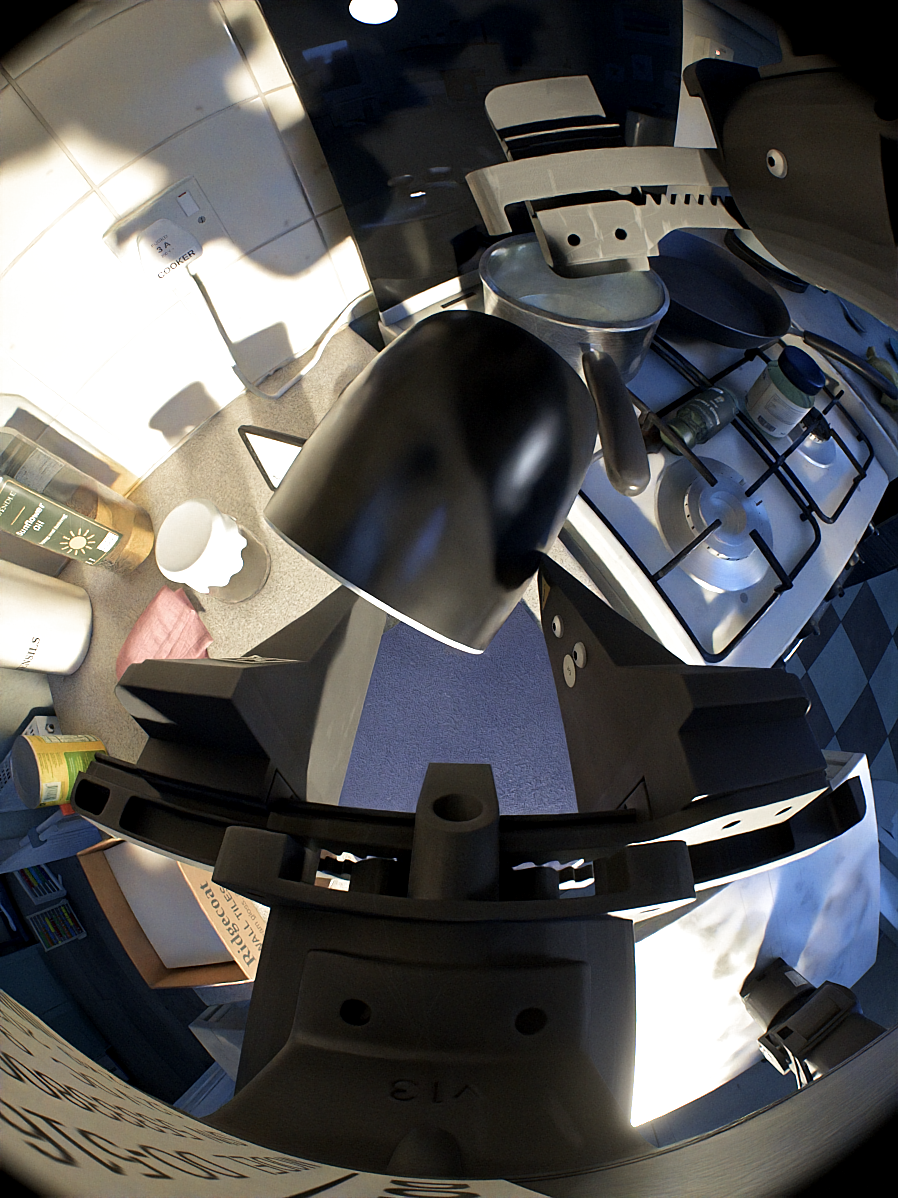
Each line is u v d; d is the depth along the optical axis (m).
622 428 0.217
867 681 0.892
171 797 0.066
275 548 0.356
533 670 0.294
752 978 0.174
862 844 0.177
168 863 0.284
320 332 0.396
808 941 0.167
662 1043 0.175
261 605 0.347
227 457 0.392
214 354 0.341
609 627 0.082
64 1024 0.856
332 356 0.398
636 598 0.306
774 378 0.300
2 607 0.256
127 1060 0.964
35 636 0.300
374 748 0.302
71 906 1.240
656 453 0.353
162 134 0.106
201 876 0.262
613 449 0.215
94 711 0.361
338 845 0.051
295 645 0.083
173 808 0.064
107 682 0.365
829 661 0.956
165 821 0.065
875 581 0.947
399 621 0.323
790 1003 0.116
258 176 0.190
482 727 0.292
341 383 0.386
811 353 0.307
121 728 0.350
